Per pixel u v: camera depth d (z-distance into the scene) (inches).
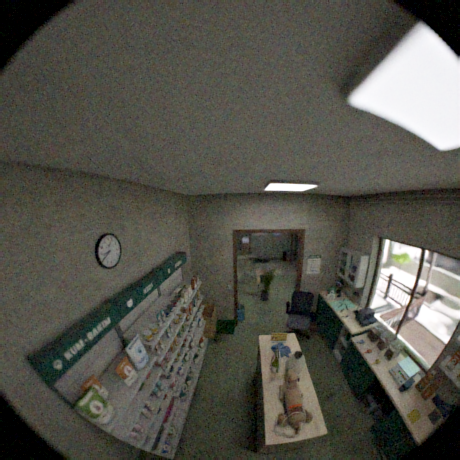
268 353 61.91
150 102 13.32
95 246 37.41
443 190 27.68
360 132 18.00
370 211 87.87
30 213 15.49
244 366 87.49
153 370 39.12
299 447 20.40
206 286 132.32
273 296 188.59
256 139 27.04
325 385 59.49
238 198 120.93
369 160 29.03
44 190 18.83
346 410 35.44
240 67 9.54
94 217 37.11
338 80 8.92
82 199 31.84
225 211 122.88
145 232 66.66
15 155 7.53
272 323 136.34
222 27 4.80
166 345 49.75
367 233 92.21
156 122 18.23
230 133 24.54
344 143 23.65
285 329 125.43
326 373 69.00
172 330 57.74
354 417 28.15
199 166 44.81
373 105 9.24
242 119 19.84
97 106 10.46
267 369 52.11
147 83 9.96
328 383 60.29
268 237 336.98
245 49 7.22
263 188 95.34
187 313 77.96
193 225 125.98
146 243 67.30
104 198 40.98
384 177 40.25
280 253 339.80
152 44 5.29
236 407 54.09
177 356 57.15
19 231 12.59
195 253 128.95
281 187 78.53
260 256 343.51
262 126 21.85
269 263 318.04
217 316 135.97
